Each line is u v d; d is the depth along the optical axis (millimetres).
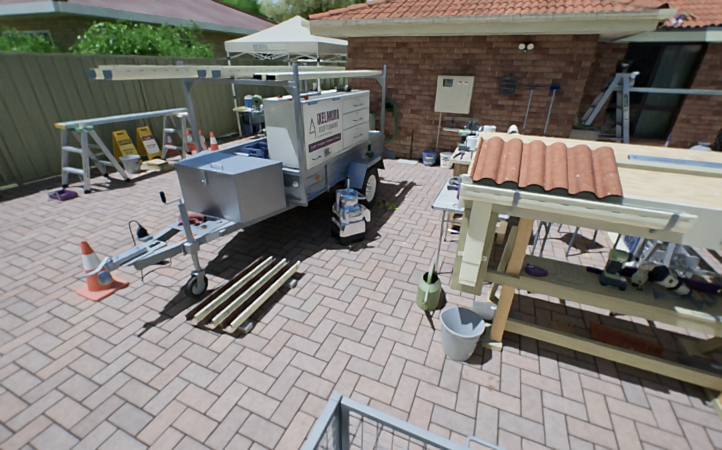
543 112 5301
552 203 1530
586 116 6217
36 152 4957
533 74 5139
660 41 5915
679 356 2058
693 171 1578
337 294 2682
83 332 2261
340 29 5537
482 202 1714
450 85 5640
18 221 3767
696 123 6202
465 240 1896
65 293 2631
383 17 5156
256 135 8406
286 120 2845
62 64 5044
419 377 1984
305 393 1874
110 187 4815
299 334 2281
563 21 4359
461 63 5471
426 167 6057
